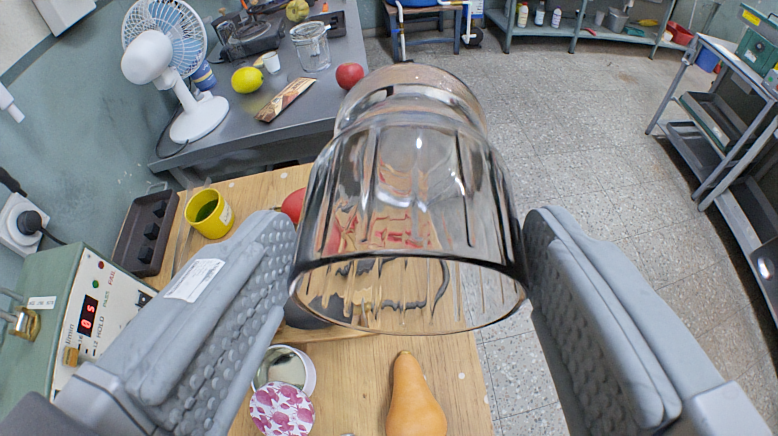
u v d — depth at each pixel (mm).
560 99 1848
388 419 288
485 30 2514
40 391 162
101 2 446
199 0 928
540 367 999
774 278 790
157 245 471
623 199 1359
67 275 241
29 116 309
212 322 53
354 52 816
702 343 882
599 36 2054
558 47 2289
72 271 246
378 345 378
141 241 511
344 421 327
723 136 1011
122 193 577
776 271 804
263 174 572
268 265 84
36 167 333
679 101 1286
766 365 702
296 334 382
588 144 1594
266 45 878
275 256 89
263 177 567
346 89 684
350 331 379
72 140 423
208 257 67
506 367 1020
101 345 262
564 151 1577
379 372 359
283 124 654
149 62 464
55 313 213
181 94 630
